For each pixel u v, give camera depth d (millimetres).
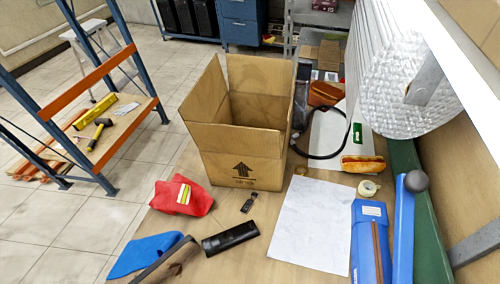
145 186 1721
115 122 1726
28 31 2461
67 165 1759
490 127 146
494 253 389
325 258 580
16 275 1298
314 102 981
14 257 1355
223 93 710
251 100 769
